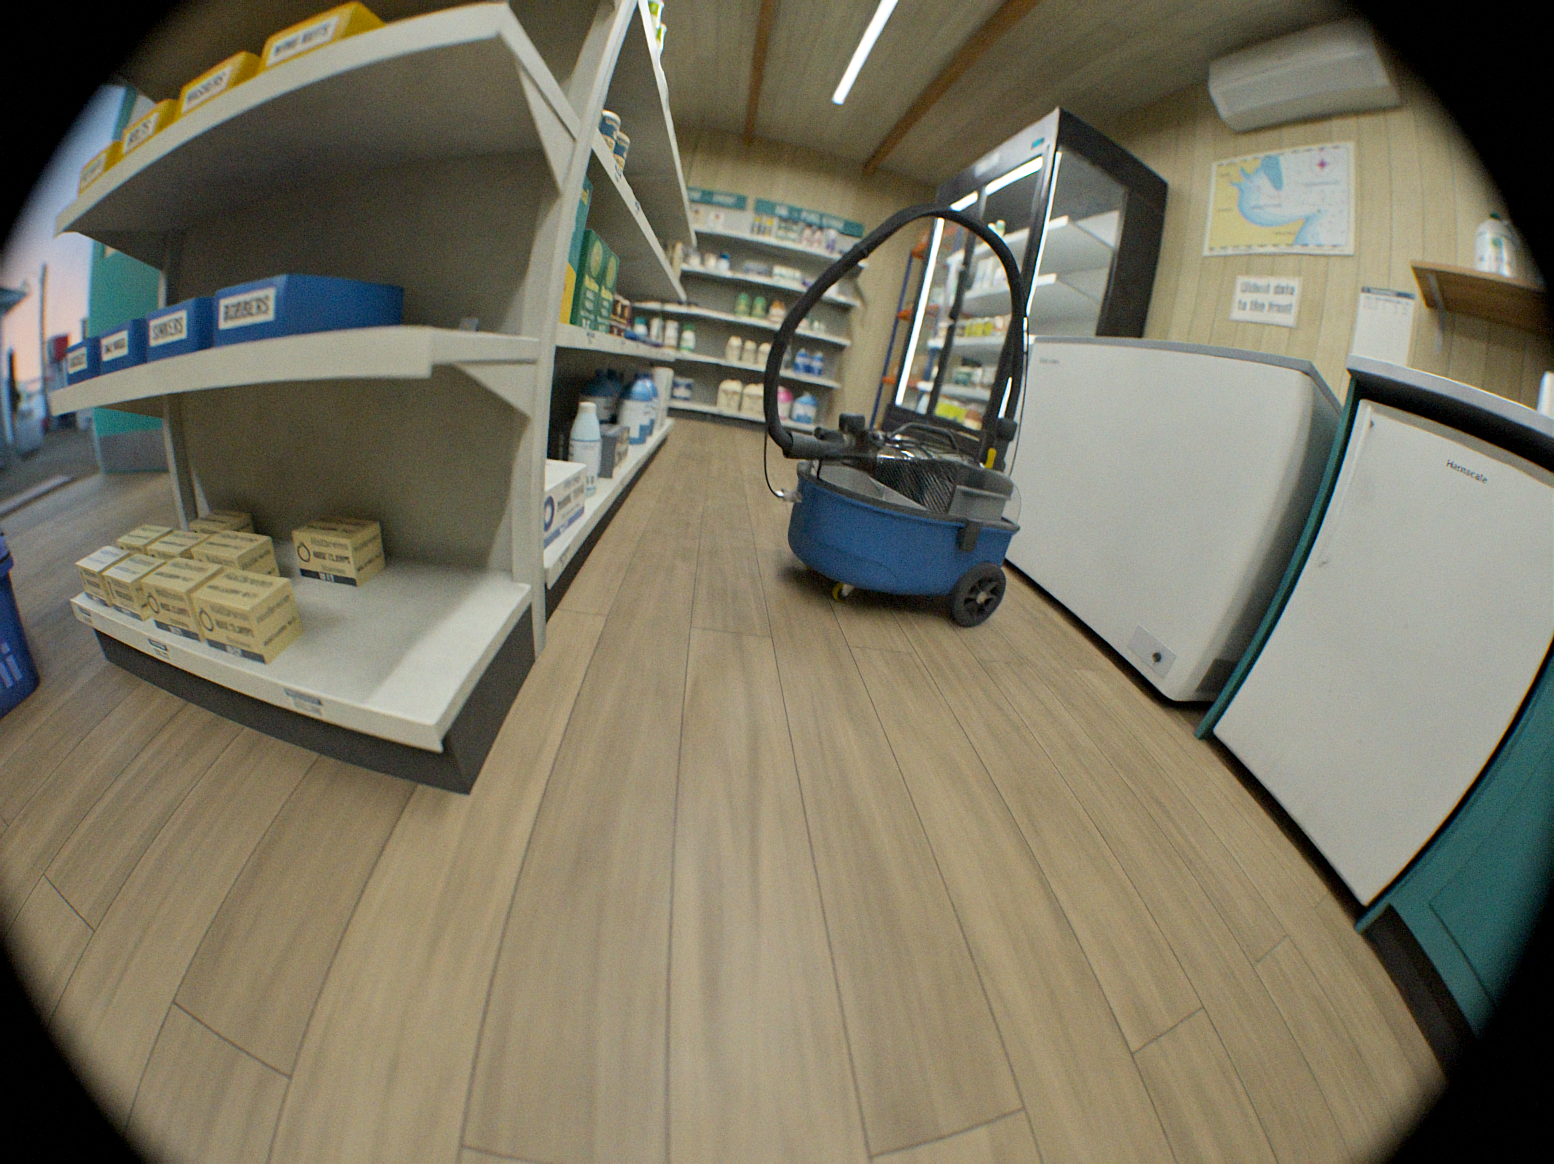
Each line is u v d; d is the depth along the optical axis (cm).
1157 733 78.3
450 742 38.4
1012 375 100.8
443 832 37.3
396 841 34.3
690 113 244.0
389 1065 16.9
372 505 53.8
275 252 32.8
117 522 55.7
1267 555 67.7
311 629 39.0
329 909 25.2
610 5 25.0
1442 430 22.1
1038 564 140.0
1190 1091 18.1
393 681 37.2
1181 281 121.6
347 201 32.9
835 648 86.5
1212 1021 24.4
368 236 36.4
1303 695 53.1
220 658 29.7
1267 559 68.3
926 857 47.6
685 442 254.6
